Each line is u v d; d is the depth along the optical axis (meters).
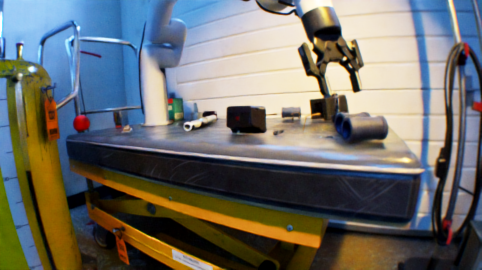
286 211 0.314
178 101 1.076
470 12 0.347
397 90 0.644
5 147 0.440
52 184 0.553
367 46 0.694
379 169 0.212
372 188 0.220
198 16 1.187
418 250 0.537
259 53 1.010
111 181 0.674
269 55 0.981
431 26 0.491
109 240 0.918
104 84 1.609
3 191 0.436
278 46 0.945
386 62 0.656
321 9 0.345
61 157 1.376
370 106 0.728
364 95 0.738
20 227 0.458
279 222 0.334
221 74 1.159
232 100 1.142
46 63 1.276
